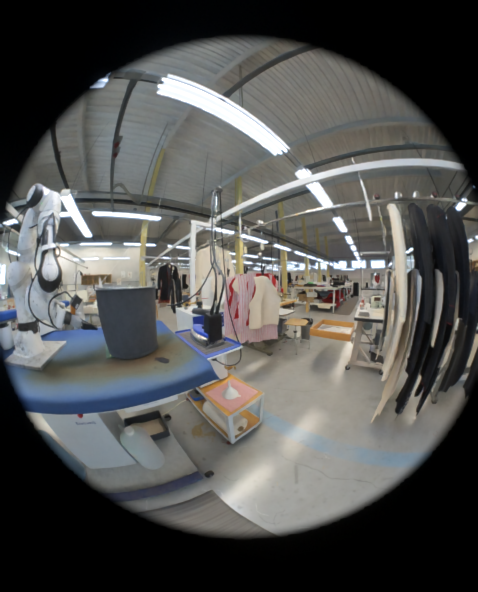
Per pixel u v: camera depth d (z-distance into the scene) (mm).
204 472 431
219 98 629
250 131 1122
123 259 5406
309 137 3348
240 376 1696
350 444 491
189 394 1182
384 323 645
